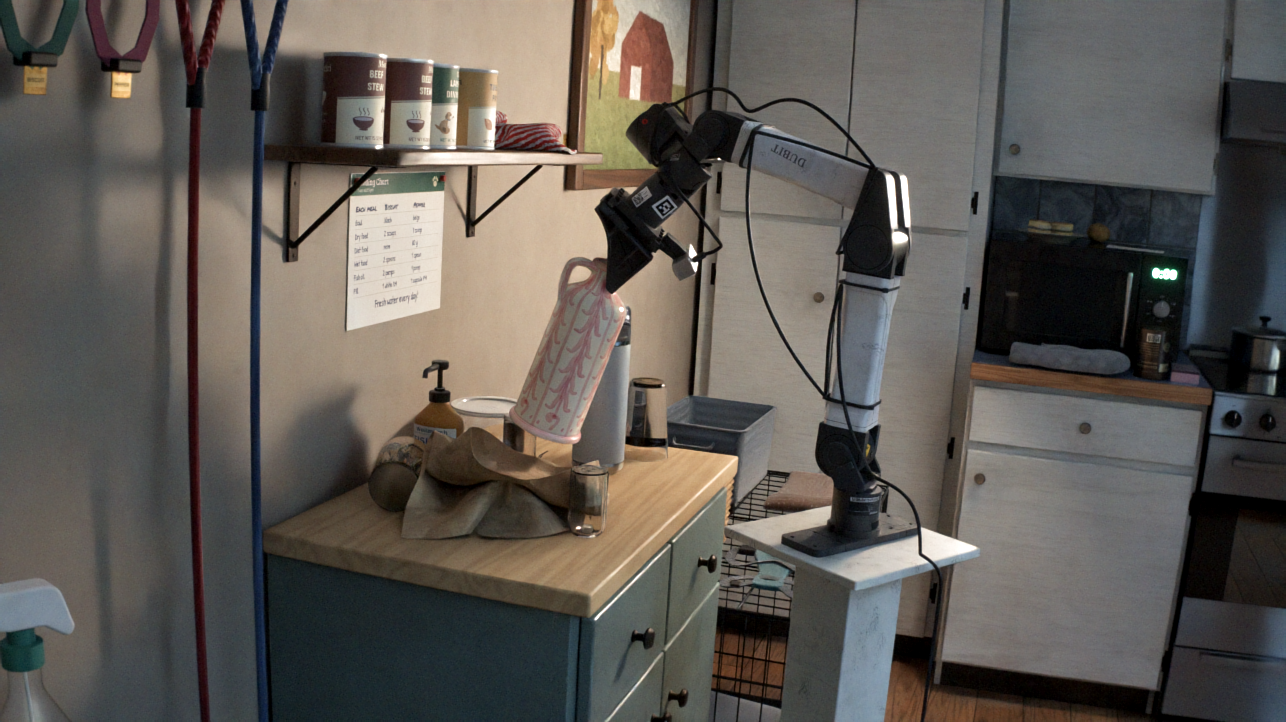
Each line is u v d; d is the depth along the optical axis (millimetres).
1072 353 2887
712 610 1979
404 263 1805
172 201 1288
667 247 1617
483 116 1684
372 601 1459
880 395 3232
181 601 1369
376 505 1626
